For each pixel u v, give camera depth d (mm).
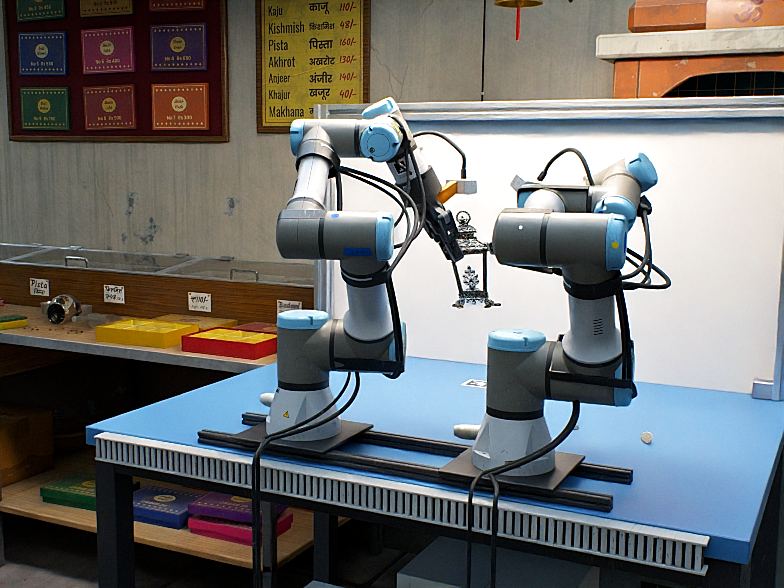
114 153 3691
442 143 2315
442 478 1476
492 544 1366
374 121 1573
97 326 2871
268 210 3414
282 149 3357
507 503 1405
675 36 2440
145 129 3594
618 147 2132
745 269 2048
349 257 1448
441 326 2376
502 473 1441
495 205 2275
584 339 1361
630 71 2538
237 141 3436
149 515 2972
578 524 1341
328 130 1570
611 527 1320
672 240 2106
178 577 3134
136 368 3776
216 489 1666
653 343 2152
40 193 3885
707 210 2066
